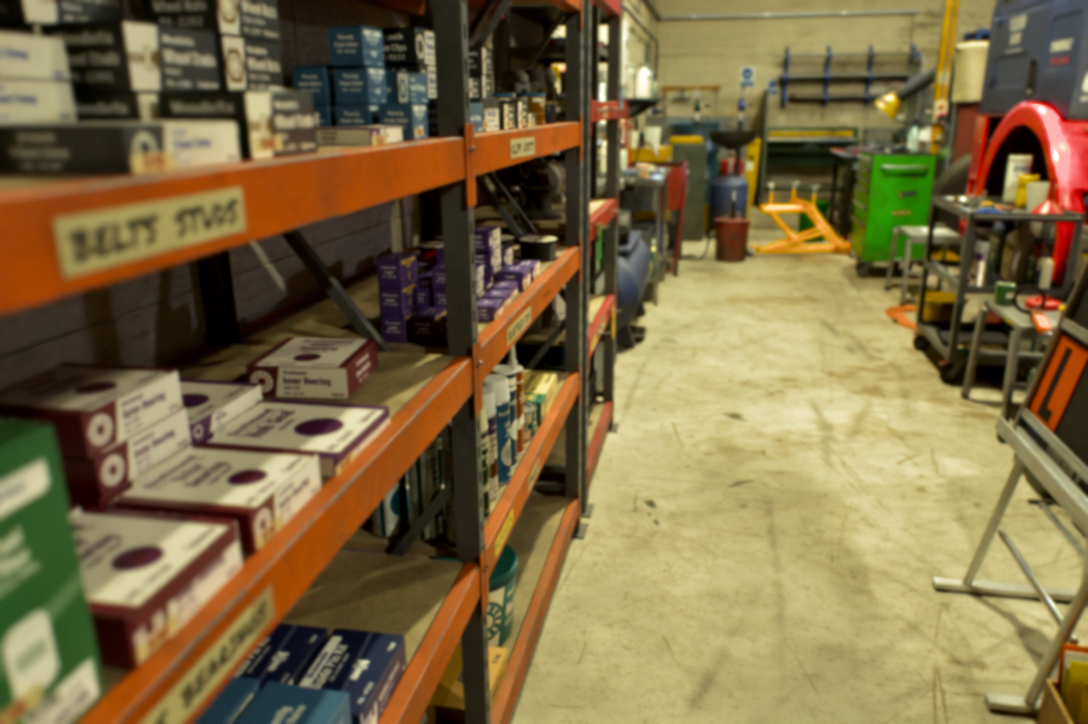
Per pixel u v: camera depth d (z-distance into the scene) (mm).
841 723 1921
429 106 1340
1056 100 4843
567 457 2693
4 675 504
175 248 602
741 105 8988
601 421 3387
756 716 1945
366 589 1436
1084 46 4521
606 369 3580
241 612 717
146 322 1324
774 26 11332
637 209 6022
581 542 2725
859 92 11373
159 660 631
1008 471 3227
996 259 4473
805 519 2866
